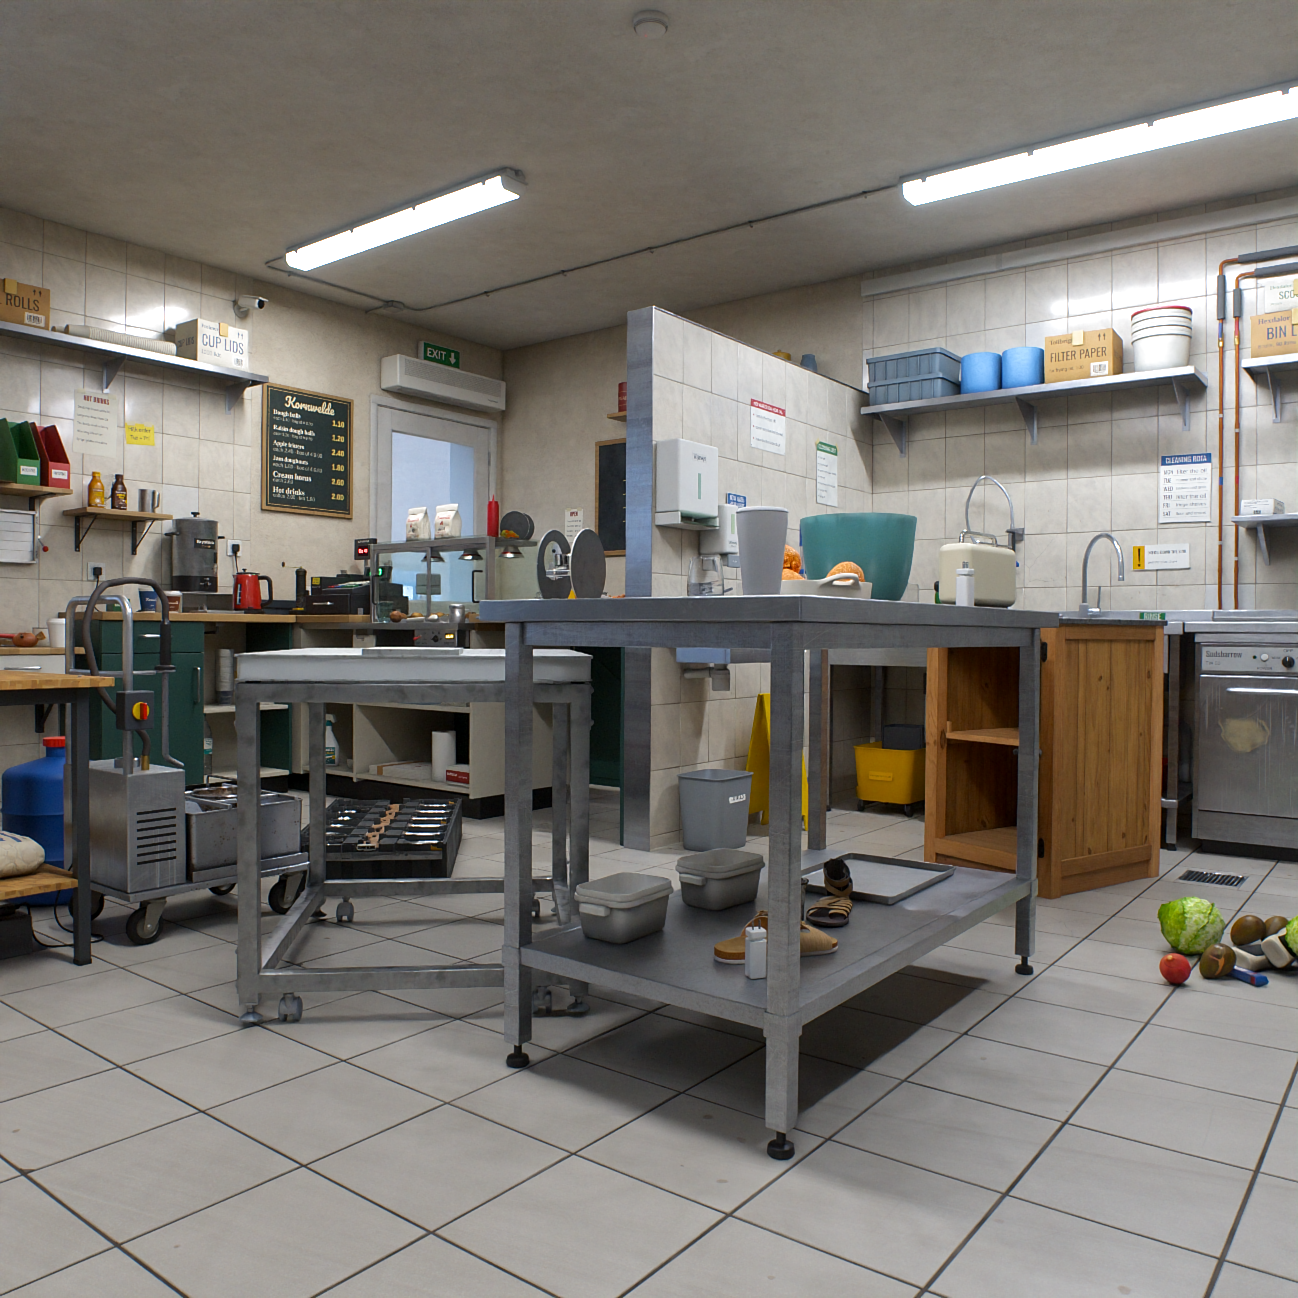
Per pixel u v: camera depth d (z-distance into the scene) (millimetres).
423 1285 1357
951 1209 1549
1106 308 4899
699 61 3544
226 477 5673
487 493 7189
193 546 5290
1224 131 3777
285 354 5942
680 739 4302
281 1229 1480
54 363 4955
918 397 5168
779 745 1696
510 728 2057
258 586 5565
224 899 3330
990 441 5242
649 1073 2043
